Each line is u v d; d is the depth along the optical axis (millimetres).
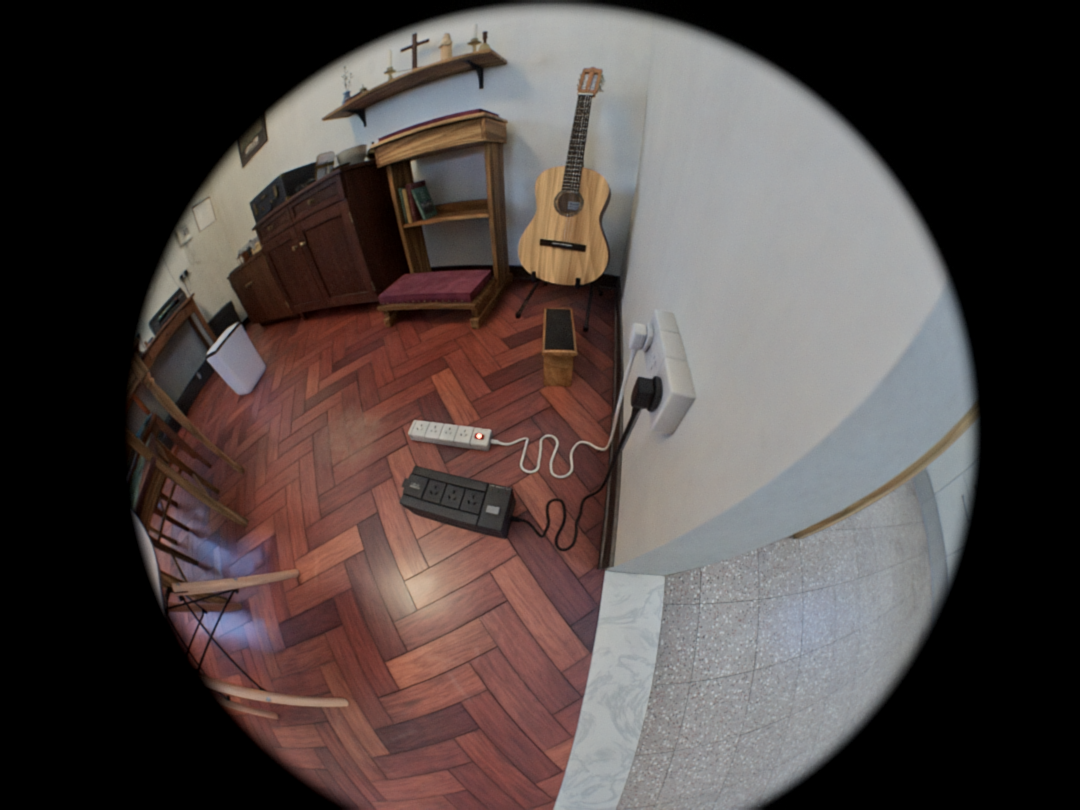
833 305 75
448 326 1048
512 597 509
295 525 536
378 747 232
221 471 580
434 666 401
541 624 477
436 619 465
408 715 314
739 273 170
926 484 478
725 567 535
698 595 502
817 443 91
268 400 816
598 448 712
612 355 954
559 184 700
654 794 185
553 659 432
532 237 865
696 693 359
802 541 547
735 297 181
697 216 246
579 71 378
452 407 796
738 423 174
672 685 380
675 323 337
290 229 639
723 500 177
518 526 602
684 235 301
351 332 1069
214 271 763
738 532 214
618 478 593
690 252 283
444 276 1004
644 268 598
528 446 726
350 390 839
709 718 309
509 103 535
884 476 93
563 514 617
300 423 746
